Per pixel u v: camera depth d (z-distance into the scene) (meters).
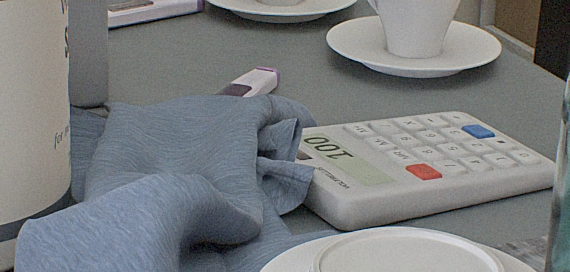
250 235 0.691
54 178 0.702
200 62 0.991
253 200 0.741
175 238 0.630
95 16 0.846
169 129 0.815
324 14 1.099
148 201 0.637
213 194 0.652
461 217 0.770
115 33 1.045
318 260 0.565
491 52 0.988
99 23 0.849
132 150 0.768
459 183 0.773
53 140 0.695
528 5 3.077
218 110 0.855
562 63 1.762
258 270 0.666
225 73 0.972
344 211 0.743
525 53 3.077
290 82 0.959
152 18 1.068
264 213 0.757
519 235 0.751
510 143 0.829
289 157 0.784
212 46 1.024
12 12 0.650
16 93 0.665
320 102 0.926
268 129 0.802
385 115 0.908
